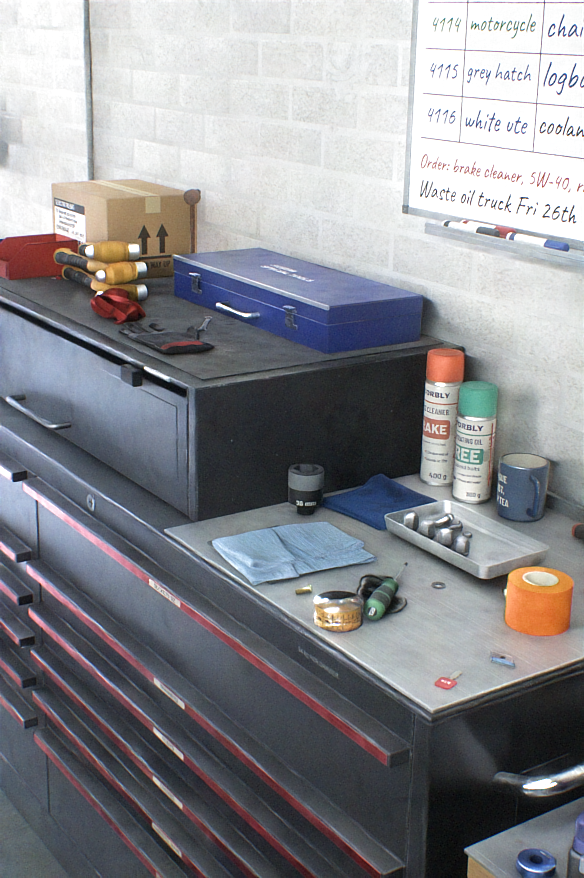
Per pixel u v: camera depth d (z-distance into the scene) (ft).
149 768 7.073
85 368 7.691
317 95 8.553
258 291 7.781
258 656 5.864
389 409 7.377
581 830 4.764
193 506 6.813
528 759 5.400
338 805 5.667
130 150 10.882
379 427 7.371
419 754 5.085
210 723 6.370
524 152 6.987
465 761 5.172
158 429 7.002
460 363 7.214
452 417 7.288
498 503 6.959
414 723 5.097
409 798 5.212
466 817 5.270
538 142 6.889
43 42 11.985
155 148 10.518
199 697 6.597
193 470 6.750
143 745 7.282
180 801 6.790
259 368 6.947
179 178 10.273
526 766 5.405
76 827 8.438
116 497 7.175
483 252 7.454
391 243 8.150
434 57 7.470
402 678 5.222
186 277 8.529
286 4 8.685
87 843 8.316
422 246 7.896
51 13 11.754
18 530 8.483
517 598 5.614
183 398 6.717
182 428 6.779
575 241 6.766
